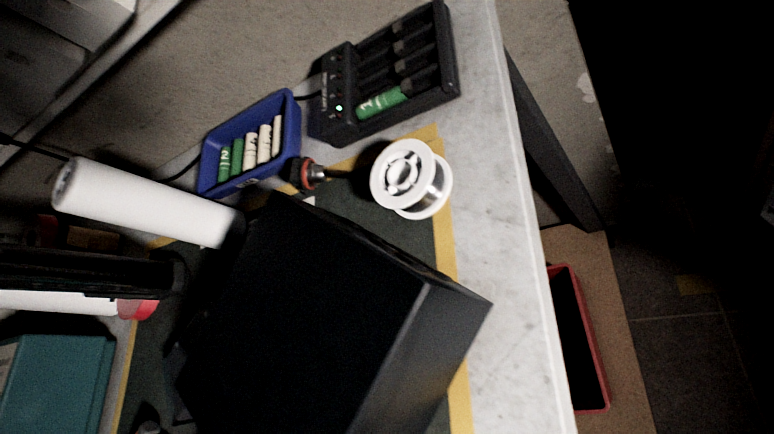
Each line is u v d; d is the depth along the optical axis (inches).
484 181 11.39
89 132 21.29
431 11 13.68
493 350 9.95
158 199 14.35
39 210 30.09
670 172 38.11
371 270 8.44
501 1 14.82
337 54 14.95
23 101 15.73
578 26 47.82
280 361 9.23
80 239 22.79
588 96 20.23
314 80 17.54
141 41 15.86
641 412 29.21
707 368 32.91
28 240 23.08
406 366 8.18
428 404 9.68
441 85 12.17
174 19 14.97
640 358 35.56
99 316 23.41
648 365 35.11
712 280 34.22
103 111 19.74
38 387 17.82
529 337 9.54
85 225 28.90
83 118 20.19
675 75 40.29
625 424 29.54
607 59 44.70
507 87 12.42
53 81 13.13
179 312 18.63
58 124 20.57
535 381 9.20
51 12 10.79
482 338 10.19
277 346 9.42
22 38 11.55
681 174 37.55
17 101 15.72
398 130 13.84
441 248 11.57
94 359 19.64
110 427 19.27
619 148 41.39
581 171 27.93
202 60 16.90
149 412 17.76
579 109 21.22
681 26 41.27
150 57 16.64
